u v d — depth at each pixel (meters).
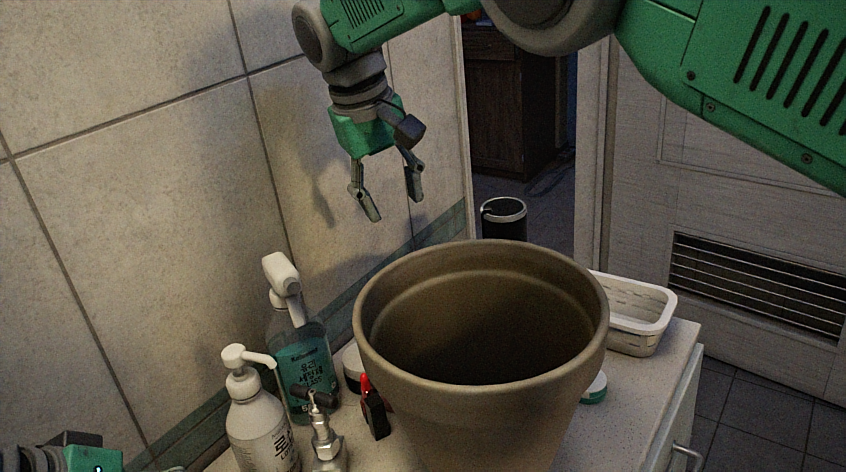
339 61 0.573
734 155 1.515
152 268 0.600
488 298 0.697
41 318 0.521
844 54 0.197
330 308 0.839
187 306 0.643
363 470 0.674
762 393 1.678
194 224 0.629
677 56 0.251
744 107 0.235
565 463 0.650
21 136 0.480
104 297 0.565
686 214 1.675
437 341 0.703
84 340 0.557
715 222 1.625
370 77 0.599
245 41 0.635
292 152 0.722
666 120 1.601
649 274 1.846
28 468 0.436
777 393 1.671
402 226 0.944
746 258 1.756
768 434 1.556
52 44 0.485
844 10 0.191
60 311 0.533
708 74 0.242
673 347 0.789
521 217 0.745
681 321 0.832
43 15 0.475
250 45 0.641
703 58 0.240
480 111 3.029
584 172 1.887
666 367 0.758
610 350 0.798
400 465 0.674
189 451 0.684
